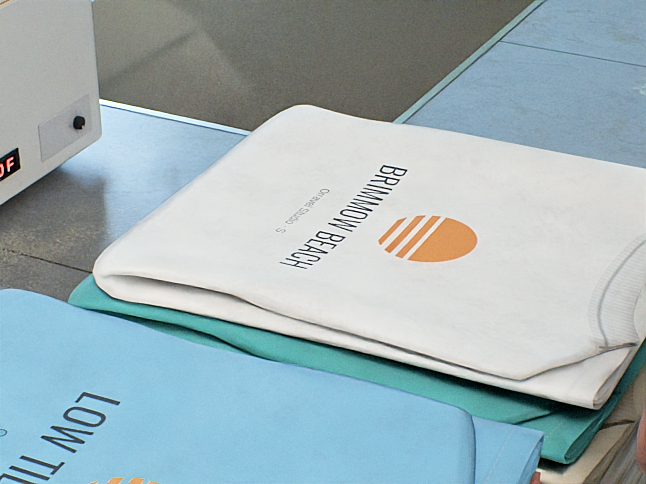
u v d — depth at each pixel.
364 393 0.746
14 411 0.752
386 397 0.744
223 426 0.737
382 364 0.841
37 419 0.746
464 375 0.811
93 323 0.798
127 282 0.898
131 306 0.891
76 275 2.544
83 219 2.712
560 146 2.945
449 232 0.943
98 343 0.785
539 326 0.855
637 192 0.968
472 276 0.900
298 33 3.454
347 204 0.979
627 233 0.946
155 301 0.883
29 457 0.719
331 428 0.731
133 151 2.948
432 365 0.817
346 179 1.008
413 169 1.012
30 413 0.750
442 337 0.824
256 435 0.732
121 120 3.072
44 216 2.724
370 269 0.906
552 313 0.869
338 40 3.415
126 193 2.797
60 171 2.878
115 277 0.899
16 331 0.800
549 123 3.035
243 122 3.046
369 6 3.597
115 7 3.613
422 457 0.714
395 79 3.223
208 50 3.374
